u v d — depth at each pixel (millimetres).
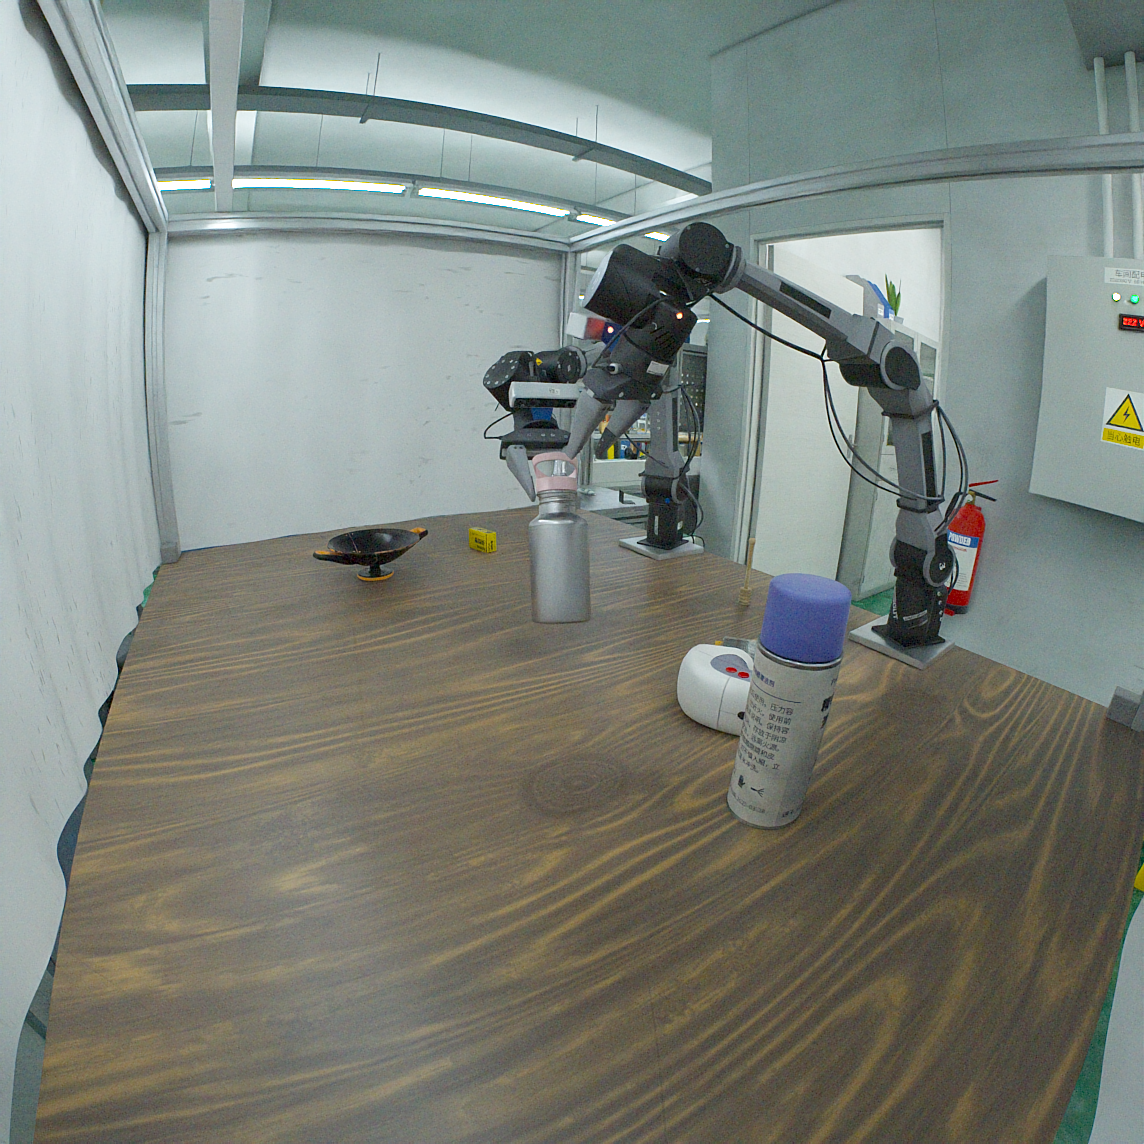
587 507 1982
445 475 1410
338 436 1215
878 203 1779
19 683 292
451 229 1165
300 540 1176
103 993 200
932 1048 205
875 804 425
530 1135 182
